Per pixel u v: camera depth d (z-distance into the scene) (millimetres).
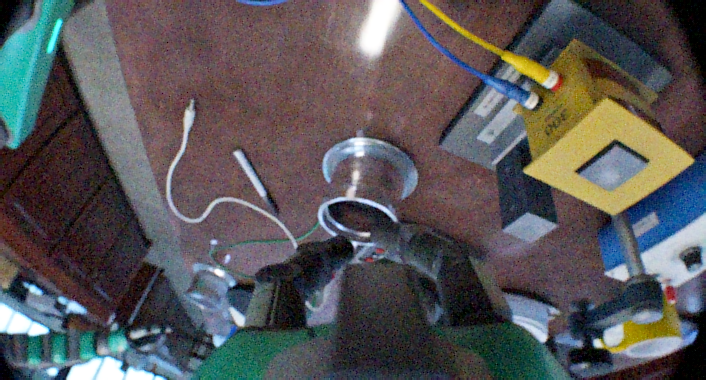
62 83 1514
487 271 113
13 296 2188
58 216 1787
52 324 6693
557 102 195
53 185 1677
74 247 2019
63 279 1984
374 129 354
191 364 7152
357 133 364
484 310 87
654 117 176
